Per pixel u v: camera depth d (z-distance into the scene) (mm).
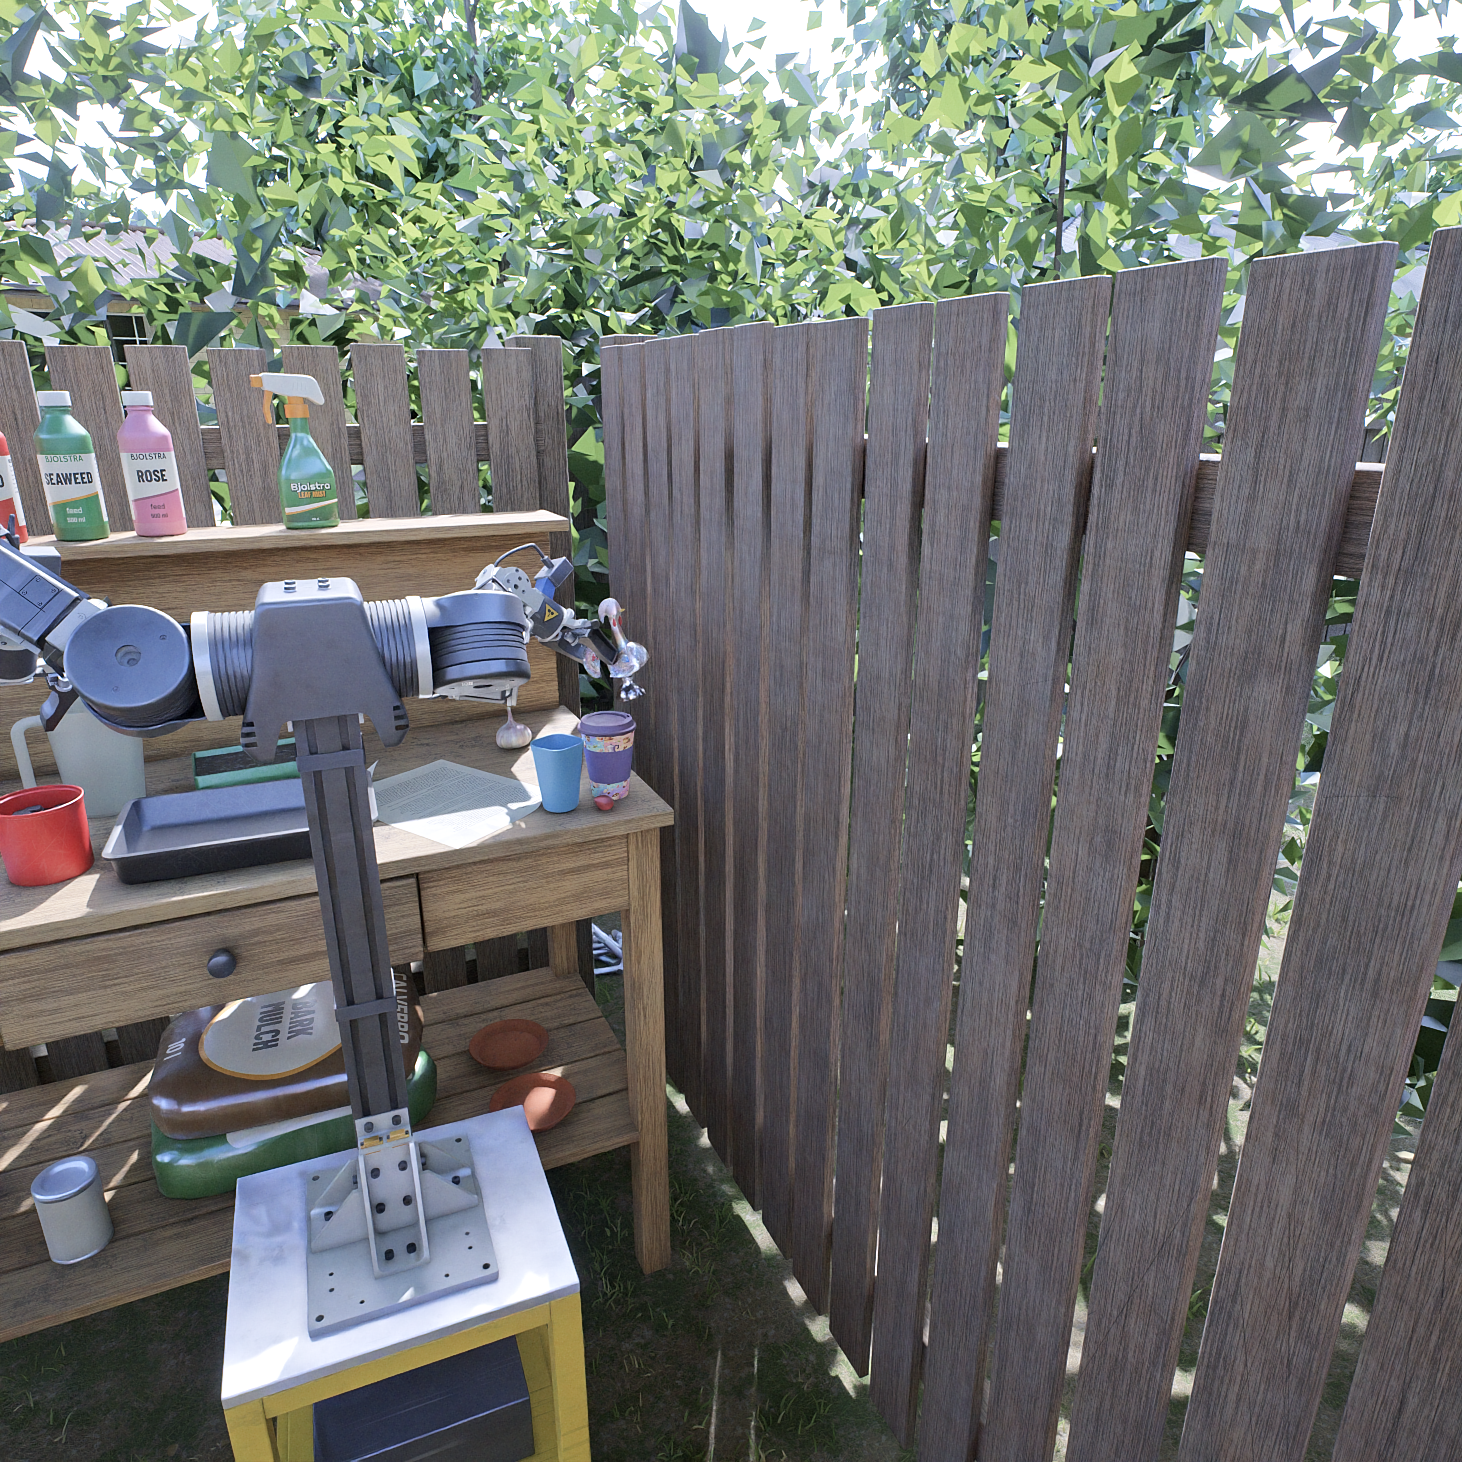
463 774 1536
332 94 2524
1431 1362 649
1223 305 2488
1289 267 632
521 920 1379
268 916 1210
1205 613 725
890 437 1053
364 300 2596
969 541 957
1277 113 1625
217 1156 1426
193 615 908
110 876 1214
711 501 1489
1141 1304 887
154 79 2499
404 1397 1211
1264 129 1936
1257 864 715
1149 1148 851
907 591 1069
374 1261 1097
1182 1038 801
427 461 1834
